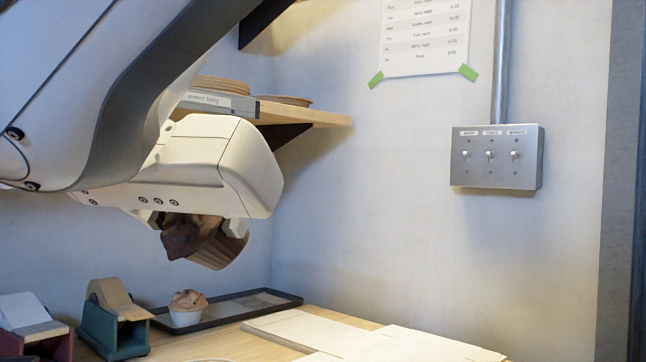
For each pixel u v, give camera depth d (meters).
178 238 0.439
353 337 0.938
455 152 0.970
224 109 0.842
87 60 0.149
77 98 0.159
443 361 0.834
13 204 0.891
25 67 0.152
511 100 0.942
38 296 0.929
